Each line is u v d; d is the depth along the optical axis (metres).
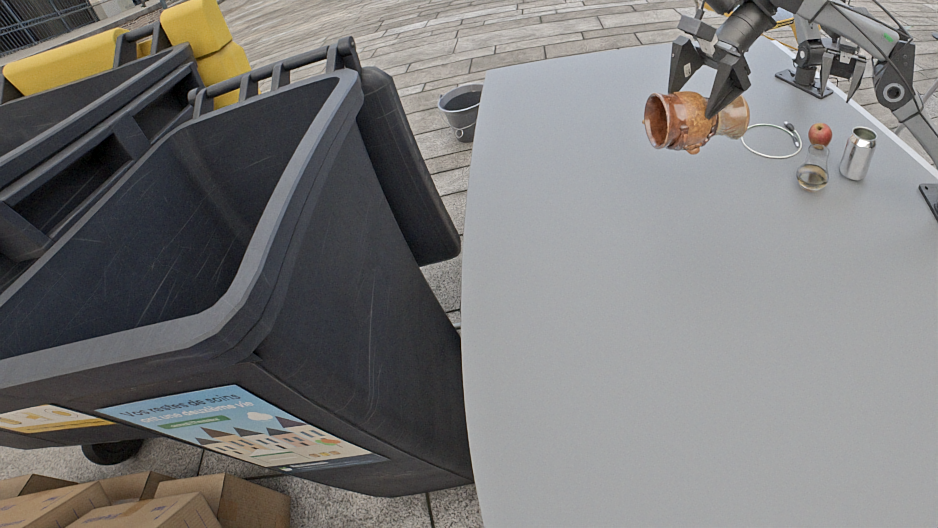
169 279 0.273
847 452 0.455
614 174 0.847
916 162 1.009
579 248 0.679
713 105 0.624
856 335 0.605
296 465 0.356
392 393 0.489
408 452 0.503
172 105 0.380
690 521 0.369
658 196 0.811
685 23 0.578
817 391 0.526
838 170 0.946
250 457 0.280
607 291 0.619
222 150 0.427
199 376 0.178
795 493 0.409
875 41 0.637
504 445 0.397
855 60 0.966
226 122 0.416
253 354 0.217
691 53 0.670
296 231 0.317
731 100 0.642
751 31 0.653
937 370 0.559
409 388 0.561
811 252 0.738
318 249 0.393
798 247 0.745
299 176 0.342
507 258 0.635
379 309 0.548
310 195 0.365
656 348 0.553
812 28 1.180
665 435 0.453
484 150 0.855
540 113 1.001
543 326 0.549
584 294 0.607
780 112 1.128
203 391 0.184
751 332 0.595
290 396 0.278
